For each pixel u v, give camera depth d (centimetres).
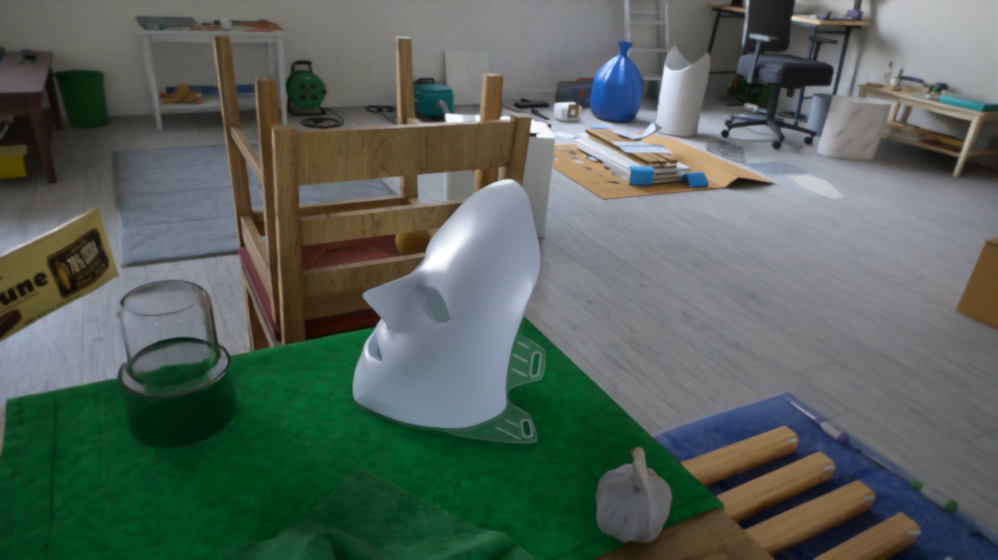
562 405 62.5
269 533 46.9
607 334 222.9
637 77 488.7
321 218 104.7
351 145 100.2
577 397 63.8
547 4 524.5
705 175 389.8
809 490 162.9
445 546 46.2
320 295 120.2
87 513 47.2
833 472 169.4
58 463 51.3
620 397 191.8
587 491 52.8
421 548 46.0
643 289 254.9
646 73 599.7
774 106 481.0
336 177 101.9
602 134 415.6
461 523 48.6
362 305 125.3
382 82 488.5
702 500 52.6
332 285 112.6
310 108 453.1
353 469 53.1
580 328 225.1
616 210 330.8
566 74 560.3
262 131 102.7
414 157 106.3
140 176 322.2
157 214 283.0
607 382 198.0
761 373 208.6
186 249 255.3
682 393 195.9
